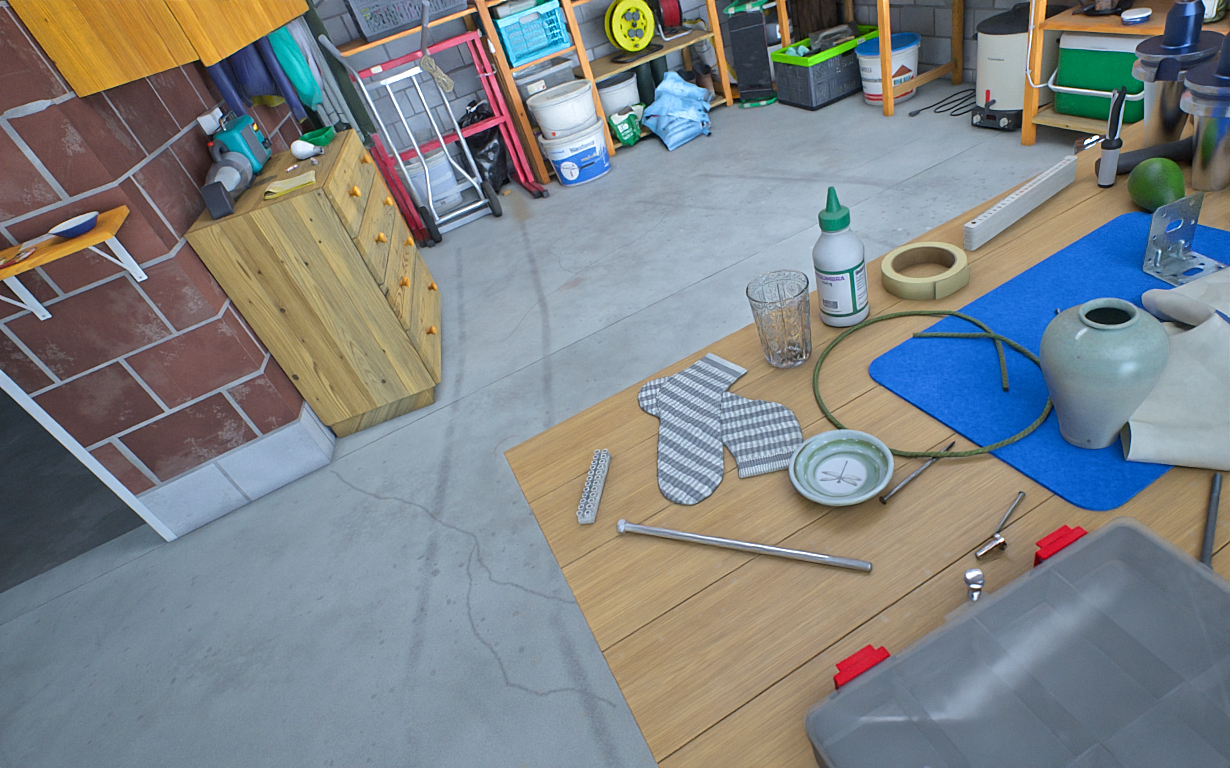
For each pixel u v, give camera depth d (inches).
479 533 73.14
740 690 20.27
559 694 56.06
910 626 20.51
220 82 95.70
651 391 32.60
